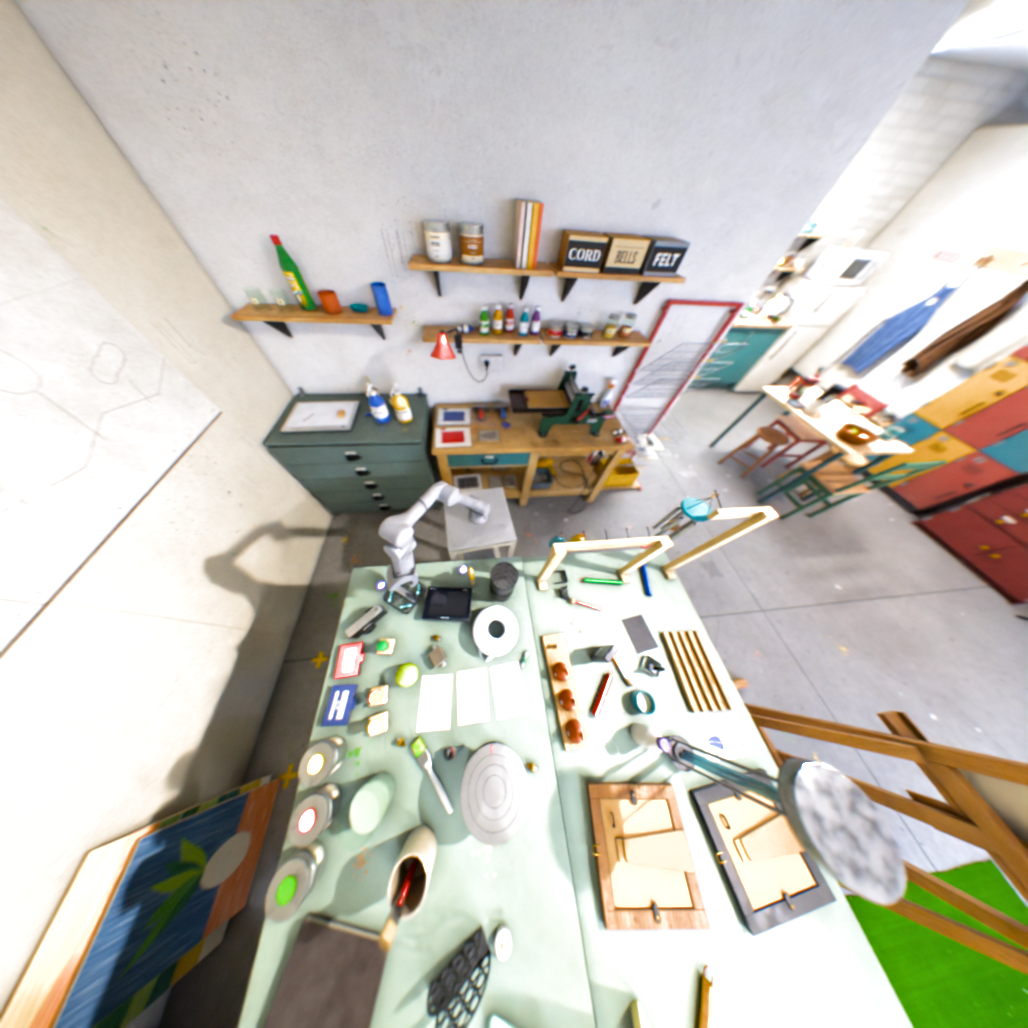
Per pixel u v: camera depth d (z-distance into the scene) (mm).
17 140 699
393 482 1818
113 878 778
